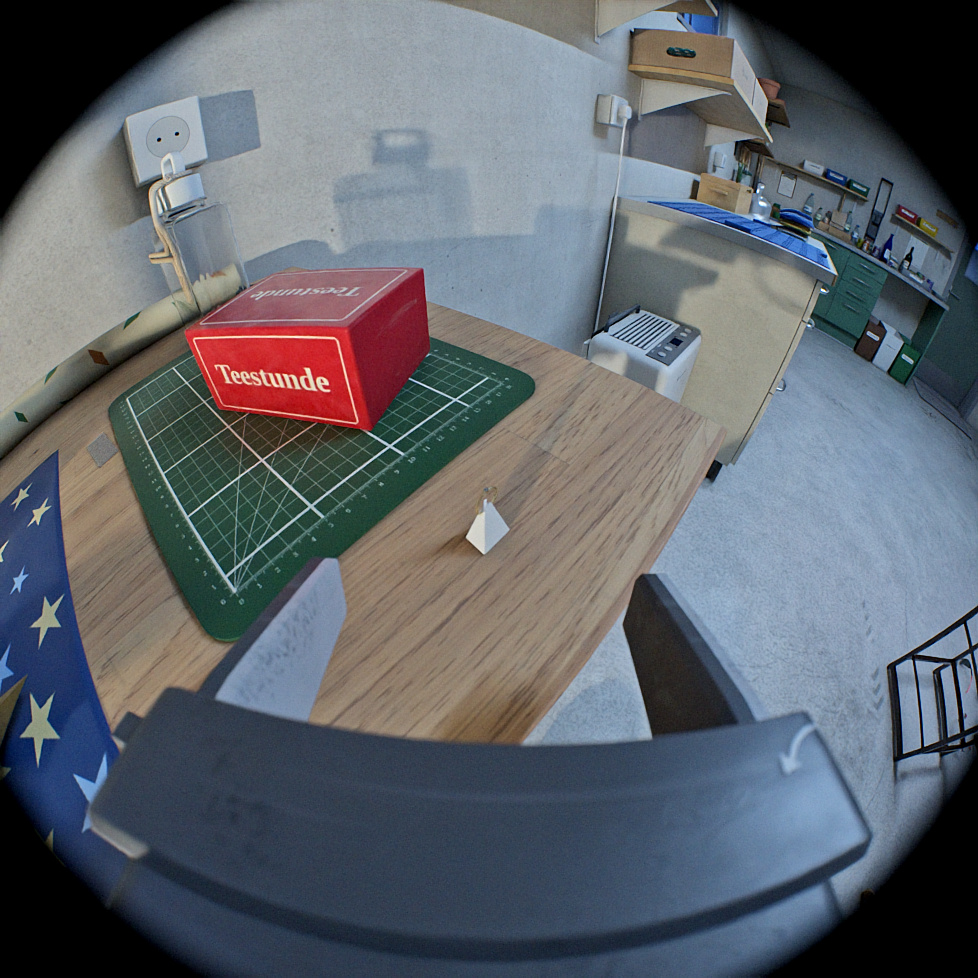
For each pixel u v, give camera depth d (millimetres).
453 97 446
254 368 183
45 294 219
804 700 789
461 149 533
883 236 1863
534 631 134
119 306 307
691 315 1042
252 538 155
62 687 99
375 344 180
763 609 989
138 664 115
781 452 1458
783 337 870
